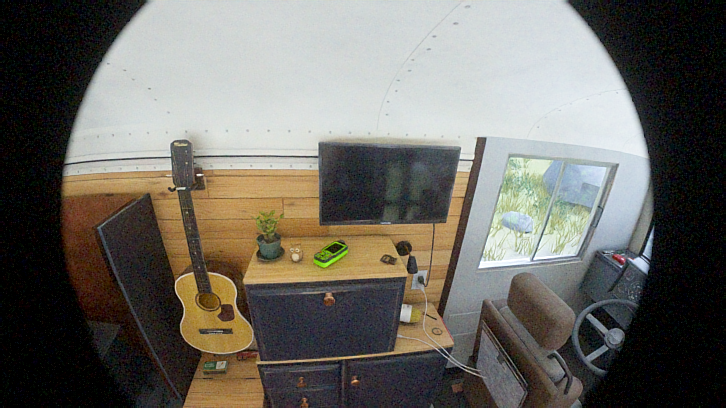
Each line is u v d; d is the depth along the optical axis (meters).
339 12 0.423
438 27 0.461
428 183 1.019
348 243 1.085
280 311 0.891
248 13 0.414
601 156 1.169
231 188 0.988
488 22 0.423
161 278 1.007
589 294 1.486
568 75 0.628
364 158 0.942
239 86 0.753
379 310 0.953
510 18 0.397
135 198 0.908
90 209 0.894
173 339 1.057
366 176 0.971
